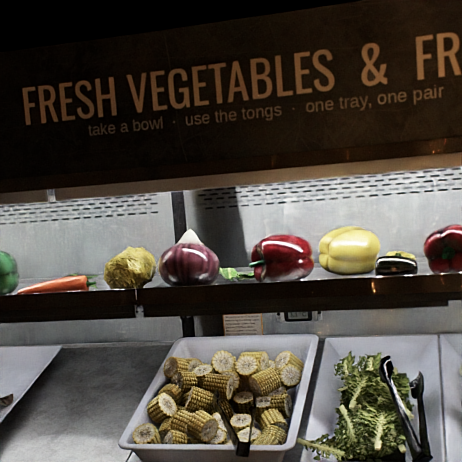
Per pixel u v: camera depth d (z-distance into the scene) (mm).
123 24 1769
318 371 1725
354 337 1841
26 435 1750
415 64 1147
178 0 1592
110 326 2099
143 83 1258
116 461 1605
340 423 1553
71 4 1554
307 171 1217
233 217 1980
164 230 2032
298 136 1202
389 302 1567
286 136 1206
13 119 1324
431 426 1506
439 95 1142
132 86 1263
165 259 1697
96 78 1278
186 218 2013
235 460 1486
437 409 1533
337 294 1580
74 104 1293
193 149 1247
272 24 1195
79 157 1300
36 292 1787
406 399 1640
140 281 1747
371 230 1893
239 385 1690
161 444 1496
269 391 1667
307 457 1462
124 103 1270
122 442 1523
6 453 1697
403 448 1433
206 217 1998
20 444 1720
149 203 2035
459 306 1858
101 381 1923
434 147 1146
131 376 1922
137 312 2122
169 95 1248
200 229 2006
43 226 2121
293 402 1693
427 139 1148
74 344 2114
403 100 1156
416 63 1146
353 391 1609
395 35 1150
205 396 1620
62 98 1297
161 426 1610
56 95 1300
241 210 1972
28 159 1325
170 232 2028
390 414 1514
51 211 2159
